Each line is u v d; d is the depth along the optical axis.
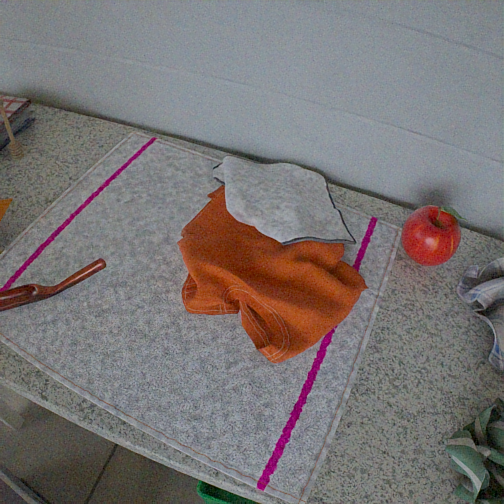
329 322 0.491
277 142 0.679
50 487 1.104
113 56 0.659
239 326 0.499
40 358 0.449
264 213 0.575
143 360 0.462
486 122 0.529
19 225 0.570
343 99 0.585
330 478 0.402
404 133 0.589
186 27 0.580
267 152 0.700
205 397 0.442
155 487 1.143
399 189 0.661
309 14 0.511
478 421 0.418
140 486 1.140
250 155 0.717
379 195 0.684
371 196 0.691
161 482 1.154
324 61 0.553
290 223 0.560
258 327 0.496
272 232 0.554
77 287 0.512
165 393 0.441
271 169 0.665
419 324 0.524
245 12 0.537
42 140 0.690
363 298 0.537
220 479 0.394
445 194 0.636
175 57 0.624
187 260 0.516
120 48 0.641
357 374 0.476
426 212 0.554
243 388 0.452
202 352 0.474
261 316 0.502
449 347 0.505
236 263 0.546
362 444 0.426
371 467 0.411
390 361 0.489
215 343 0.483
